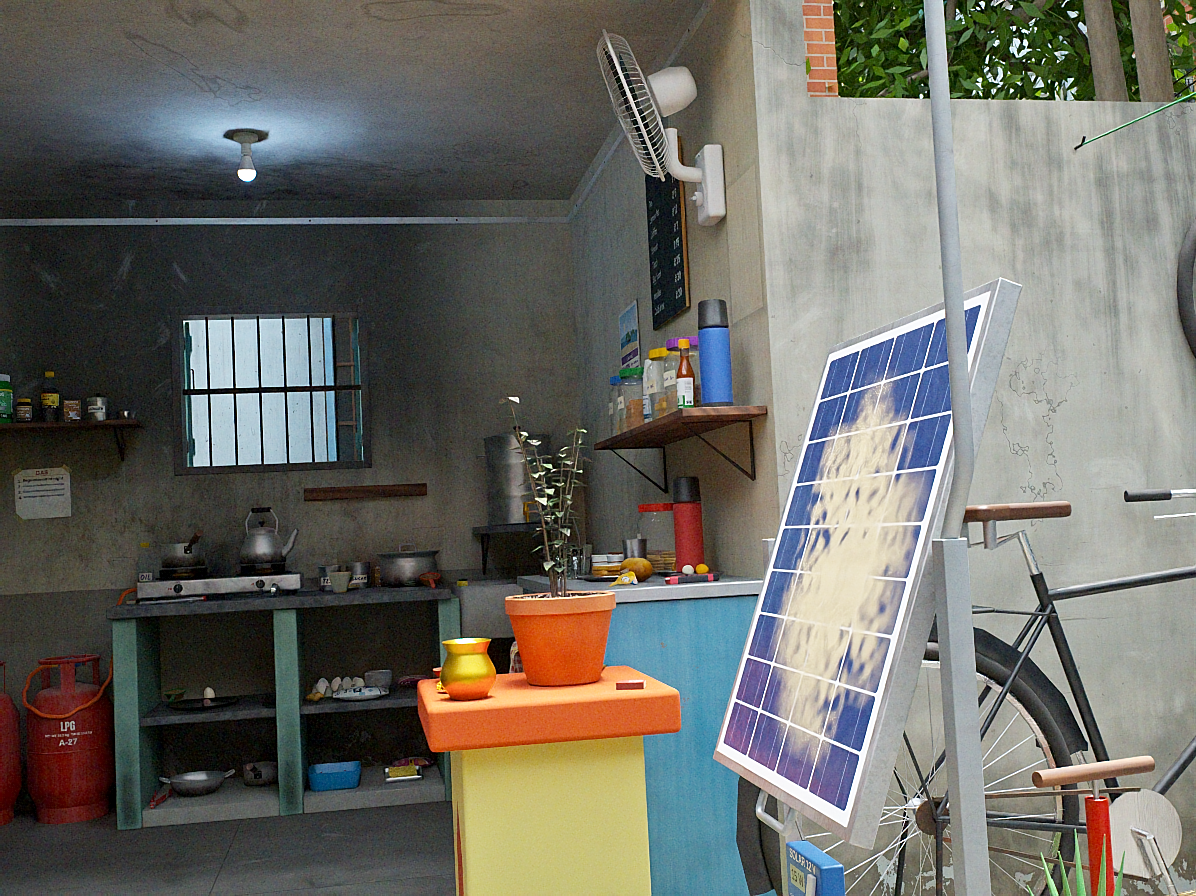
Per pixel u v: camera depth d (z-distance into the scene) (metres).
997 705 2.590
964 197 3.054
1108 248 3.115
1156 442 3.102
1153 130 3.162
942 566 1.409
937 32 1.399
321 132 4.471
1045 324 3.070
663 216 3.827
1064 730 2.659
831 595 1.688
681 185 3.629
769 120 2.977
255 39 3.619
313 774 4.744
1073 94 9.081
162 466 5.163
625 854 2.323
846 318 2.977
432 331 5.403
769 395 2.956
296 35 3.605
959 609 1.404
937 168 1.396
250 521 5.211
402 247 5.405
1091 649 3.031
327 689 4.973
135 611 4.555
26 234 5.130
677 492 3.326
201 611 4.597
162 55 3.702
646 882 2.326
